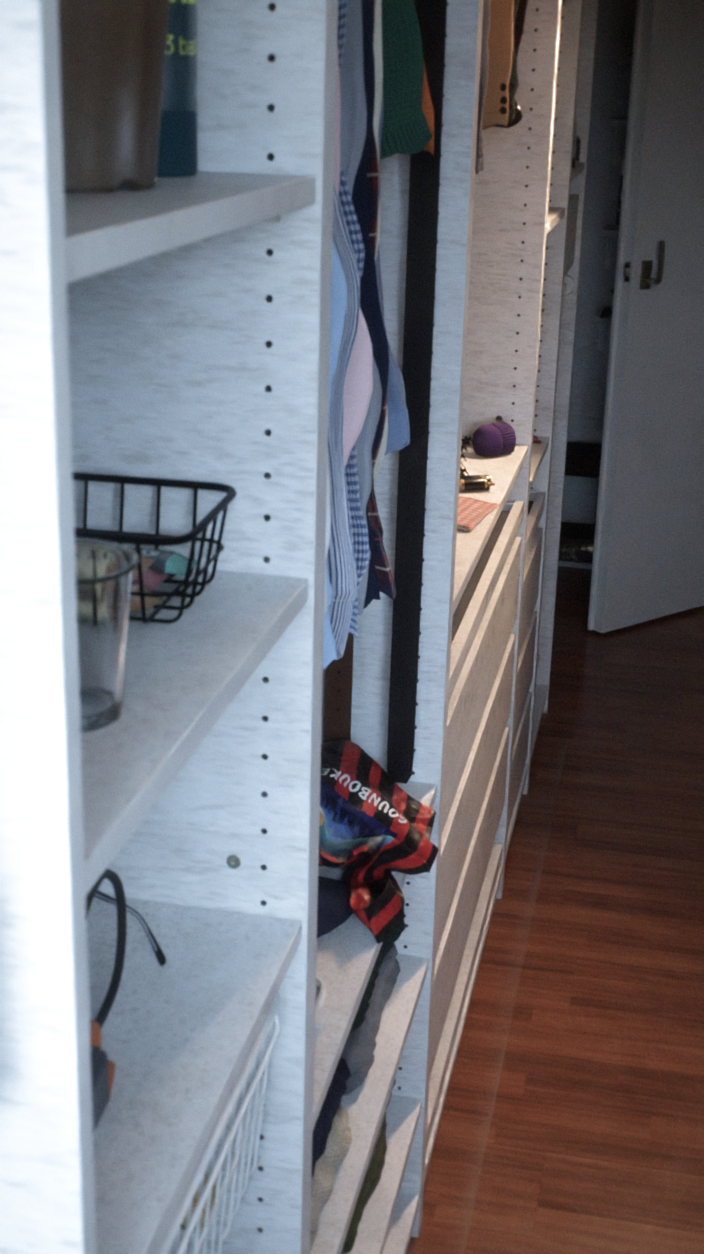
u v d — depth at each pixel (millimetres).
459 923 2461
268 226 1090
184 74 999
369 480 1493
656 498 4677
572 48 3130
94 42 841
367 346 1365
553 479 3922
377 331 1487
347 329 1336
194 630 1049
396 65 1549
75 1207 773
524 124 2714
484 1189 2360
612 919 3126
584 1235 2273
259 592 1129
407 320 1797
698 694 4282
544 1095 2581
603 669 4438
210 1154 1068
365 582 1531
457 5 1730
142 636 1035
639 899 3206
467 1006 2685
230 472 1152
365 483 1494
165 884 1273
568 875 3292
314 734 1217
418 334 1800
